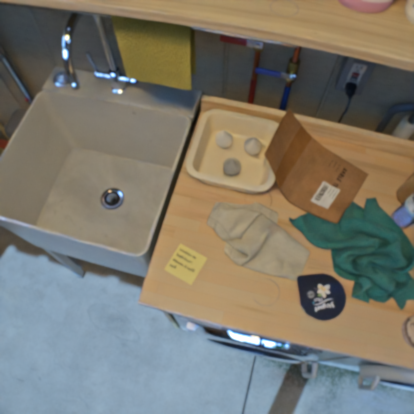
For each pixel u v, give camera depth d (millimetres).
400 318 814
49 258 1825
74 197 1339
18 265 1807
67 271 1797
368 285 809
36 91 1390
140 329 1681
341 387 1565
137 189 1353
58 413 1515
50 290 1755
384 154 1009
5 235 1877
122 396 1552
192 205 940
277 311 825
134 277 1788
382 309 824
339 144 1022
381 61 586
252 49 965
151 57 788
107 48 1000
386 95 978
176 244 895
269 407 1534
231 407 1535
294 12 615
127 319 1700
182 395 1557
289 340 798
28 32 1100
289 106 1129
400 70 890
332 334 802
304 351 1062
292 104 1117
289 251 875
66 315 1704
